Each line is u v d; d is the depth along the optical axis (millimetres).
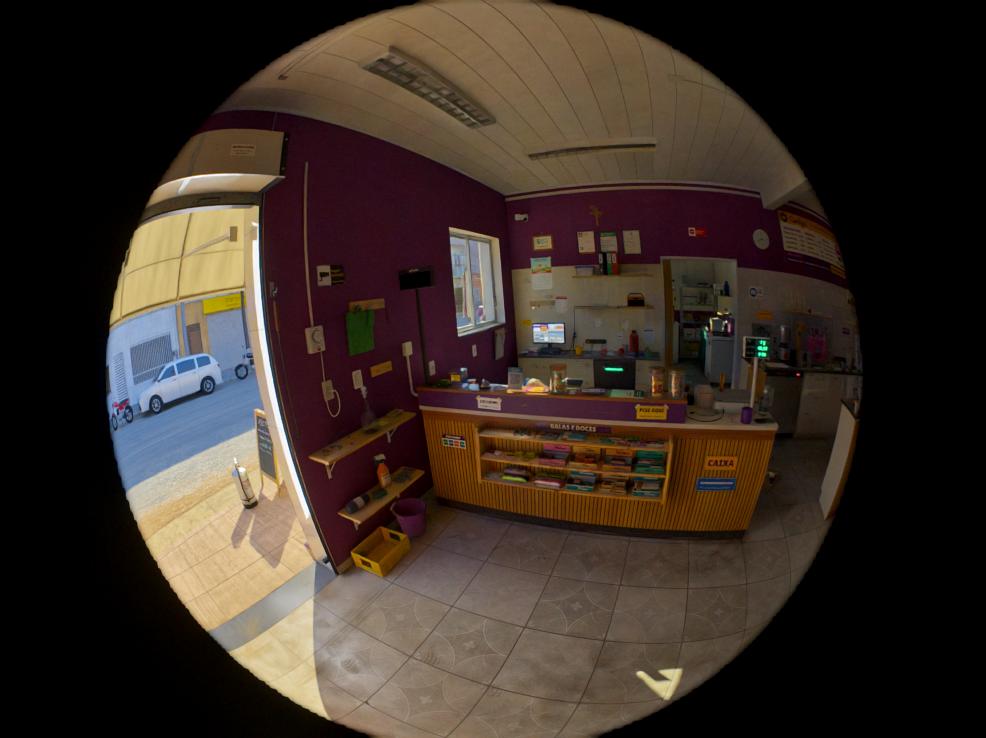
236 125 1058
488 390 2407
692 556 1821
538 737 726
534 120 2143
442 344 3183
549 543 2284
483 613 1692
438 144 2531
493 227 4078
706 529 1908
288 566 2006
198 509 2508
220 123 922
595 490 2119
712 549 1815
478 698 1072
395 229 2493
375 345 2397
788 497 1976
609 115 1944
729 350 5020
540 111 1981
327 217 1886
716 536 1887
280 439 1820
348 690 1027
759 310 3274
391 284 2511
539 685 1130
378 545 2345
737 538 1807
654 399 1910
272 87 986
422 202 2768
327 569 2038
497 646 1434
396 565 2138
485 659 1345
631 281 3981
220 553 1947
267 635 1273
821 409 2555
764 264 3086
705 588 1494
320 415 1962
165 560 1443
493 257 4316
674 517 2006
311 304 1864
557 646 1384
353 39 824
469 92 1675
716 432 1773
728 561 1637
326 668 1160
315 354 1917
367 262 2262
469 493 2701
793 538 1476
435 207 2950
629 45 911
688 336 7049
